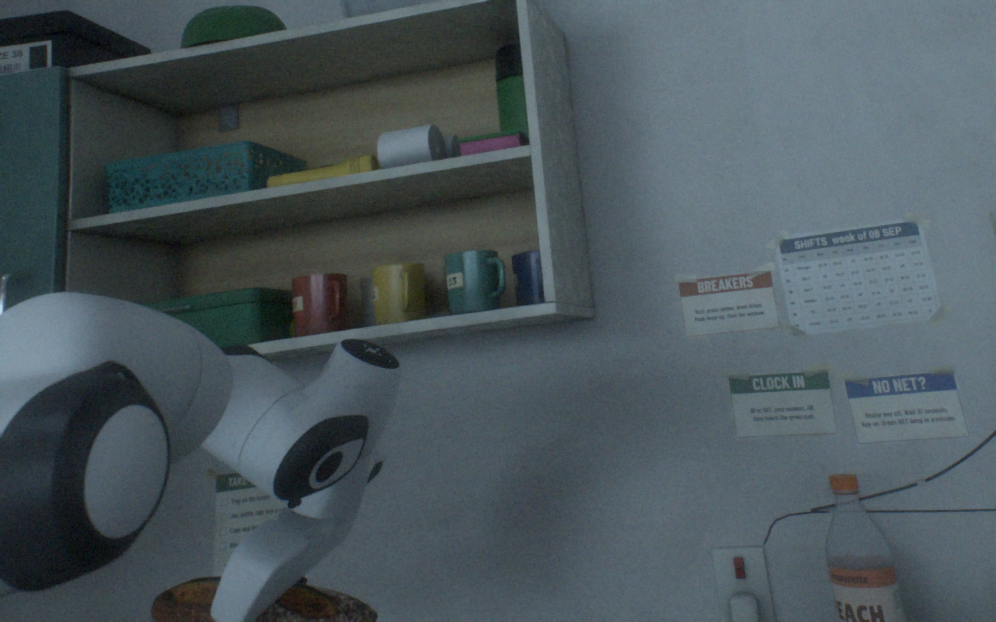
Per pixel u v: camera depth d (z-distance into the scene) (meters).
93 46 1.517
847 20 1.379
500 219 1.447
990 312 1.254
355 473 0.968
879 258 1.298
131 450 0.505
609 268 1.393
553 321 1.343
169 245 1.559
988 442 1.225
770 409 1.294
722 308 1.338
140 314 0.636
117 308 0.620
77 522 0.478
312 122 1.567
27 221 1.360
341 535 1.080
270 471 0.852
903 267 1.288
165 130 1.595
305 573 1.025
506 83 1.377
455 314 1.229
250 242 1.550
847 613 1.134
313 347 1.255
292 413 0.872
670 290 1.363
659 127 1.418
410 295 1.250
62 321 0.587
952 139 1.309
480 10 1.305
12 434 0.482
